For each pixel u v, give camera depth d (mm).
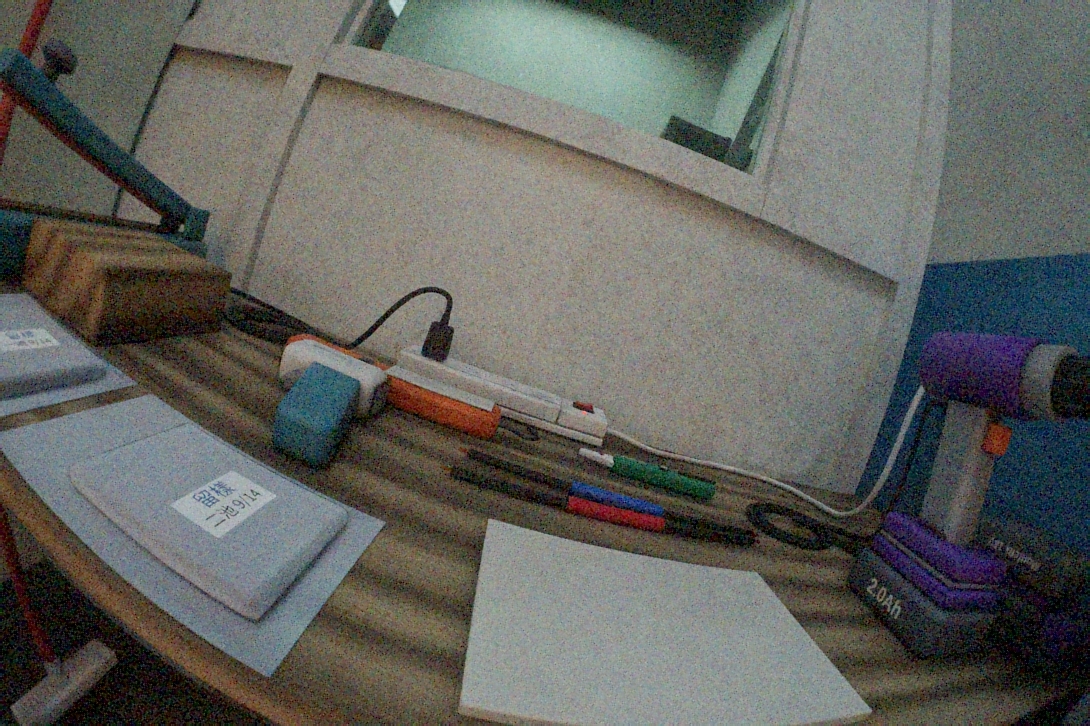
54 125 215
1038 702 138
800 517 430
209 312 356
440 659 146
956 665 195
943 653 203
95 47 373
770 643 206
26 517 81
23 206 201
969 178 596
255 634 111
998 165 532
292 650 115
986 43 574
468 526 261
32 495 85
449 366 517
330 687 108
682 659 180
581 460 462
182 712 396
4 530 220
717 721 140
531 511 313
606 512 332
